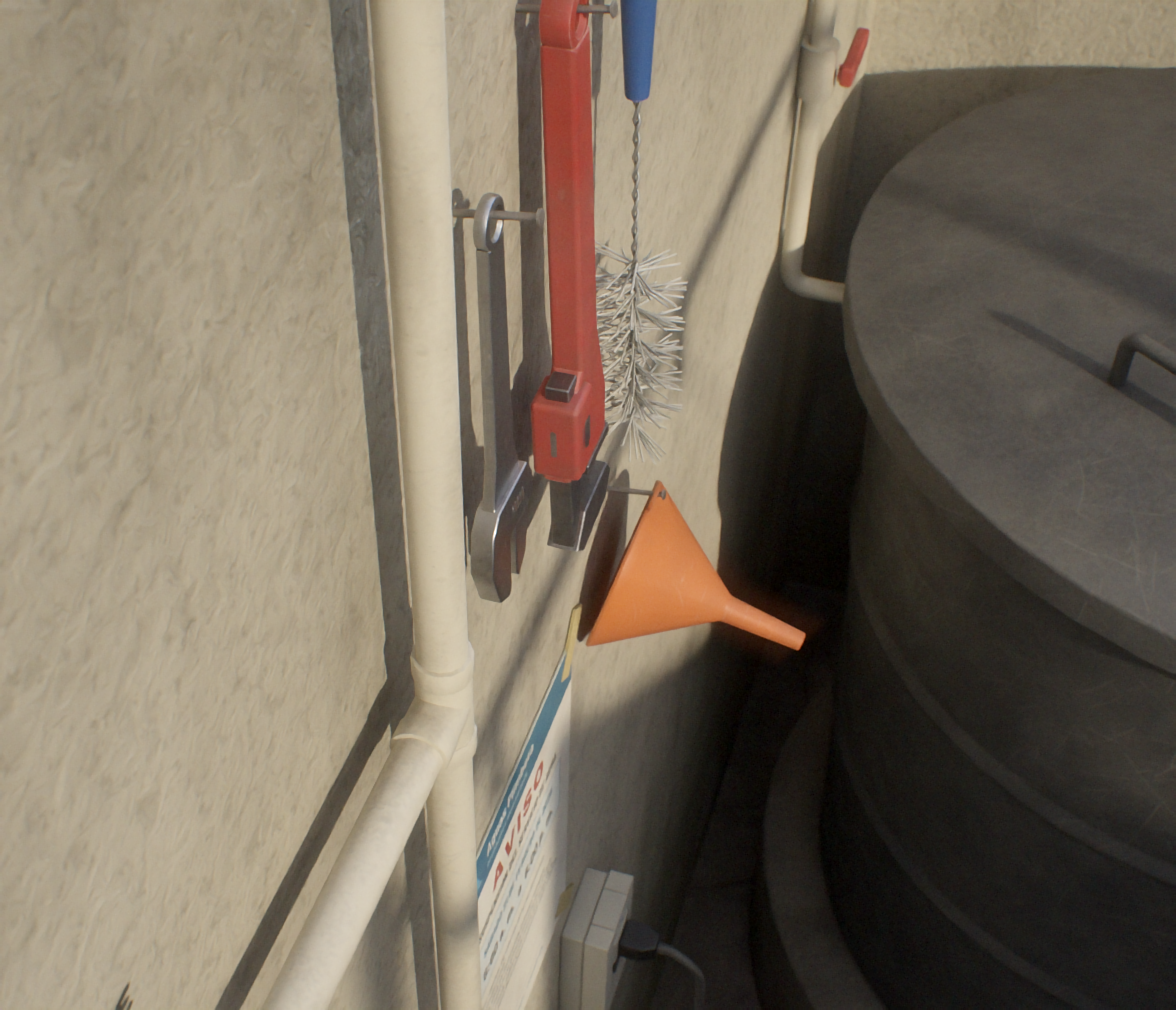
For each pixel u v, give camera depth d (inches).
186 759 20.14
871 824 69.53
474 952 31.80
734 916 88.11
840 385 94.64
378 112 19.37
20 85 13.69
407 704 28.88
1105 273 57.08
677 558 41.40
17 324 14.45
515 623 35.47
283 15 18.11
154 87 15.79
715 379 55.96
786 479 90.47
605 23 31.42
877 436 61.10
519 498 28.59
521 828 40.65
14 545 15.22
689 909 88.35
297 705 23.50
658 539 41.04
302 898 25.68
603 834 54.71
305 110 19.22
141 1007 20.52
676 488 53.06
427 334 21.28
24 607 15.64
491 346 25.56
